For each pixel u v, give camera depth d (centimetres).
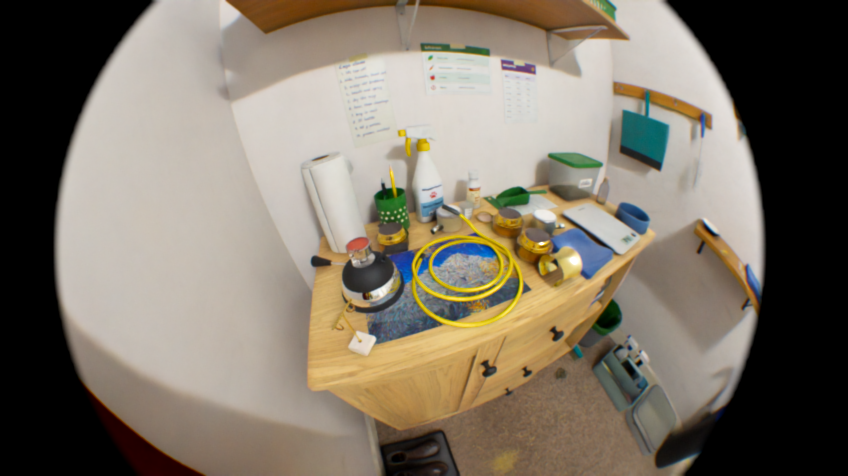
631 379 54.8
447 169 60.6
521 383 78.1
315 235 61.6
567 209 54.4
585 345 88.6
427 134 45.5
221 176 31.8
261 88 34.4
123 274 8.2
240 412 20.0
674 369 35.8
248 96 34.3
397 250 35.0
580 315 45.4
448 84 45.9
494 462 57.6
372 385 31.7
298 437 30.2
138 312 9.5
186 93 17.0
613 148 67.5
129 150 7.9
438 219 52.2
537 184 72.0
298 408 36.4
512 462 55.2
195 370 15.7
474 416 78.5
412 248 49.3
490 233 49.9
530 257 38.9
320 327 34.4
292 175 49.9
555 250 40.0
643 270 65.1
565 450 50.4
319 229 60.9
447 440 69.6
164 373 10.3
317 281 44.4
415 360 28.0
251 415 22.0
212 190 28.7
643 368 58.1
